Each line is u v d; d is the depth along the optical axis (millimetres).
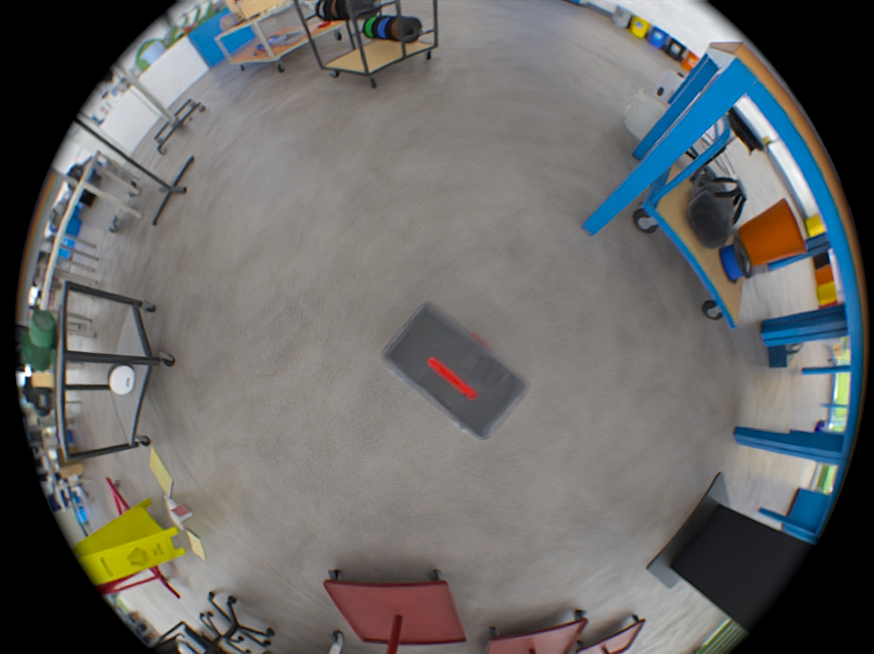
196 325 787
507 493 716
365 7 431
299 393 756
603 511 696
